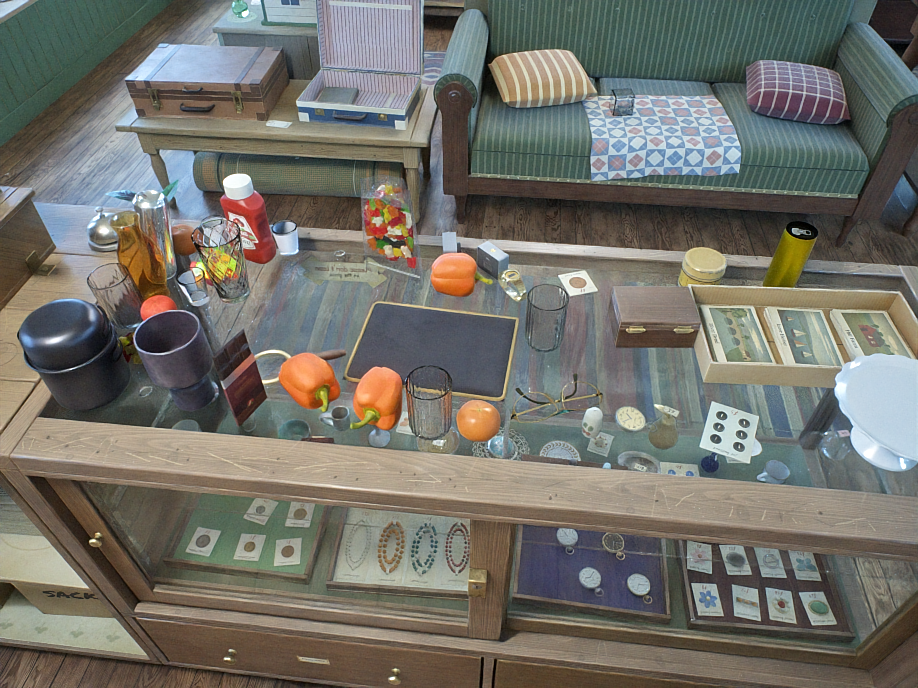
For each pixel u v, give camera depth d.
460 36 2.724
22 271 1.242
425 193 3.134
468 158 2.696
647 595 1.358
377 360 1.091
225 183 1.188
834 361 1.074
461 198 2.849
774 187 2.617
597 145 2.585
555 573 1.399
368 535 1.456
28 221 1.248
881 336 1.114
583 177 2.680
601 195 2.731
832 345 1.100
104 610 1.587
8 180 3.232
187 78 2.667
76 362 0.956
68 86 3.931
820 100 2.556
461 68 2.509
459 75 2.460
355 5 2.754
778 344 1.110
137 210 1.159
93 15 4.116
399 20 2.756
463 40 2.688
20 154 3.407
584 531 1.467
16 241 1.222
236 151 2.801
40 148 3.449
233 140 2.768
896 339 1.109
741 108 2.740
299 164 3.016
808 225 1.149
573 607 1.334
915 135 2.405
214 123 2.726
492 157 2.663
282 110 2.804
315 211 3.034
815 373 1.042
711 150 2.549
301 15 2.918
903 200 3.074
